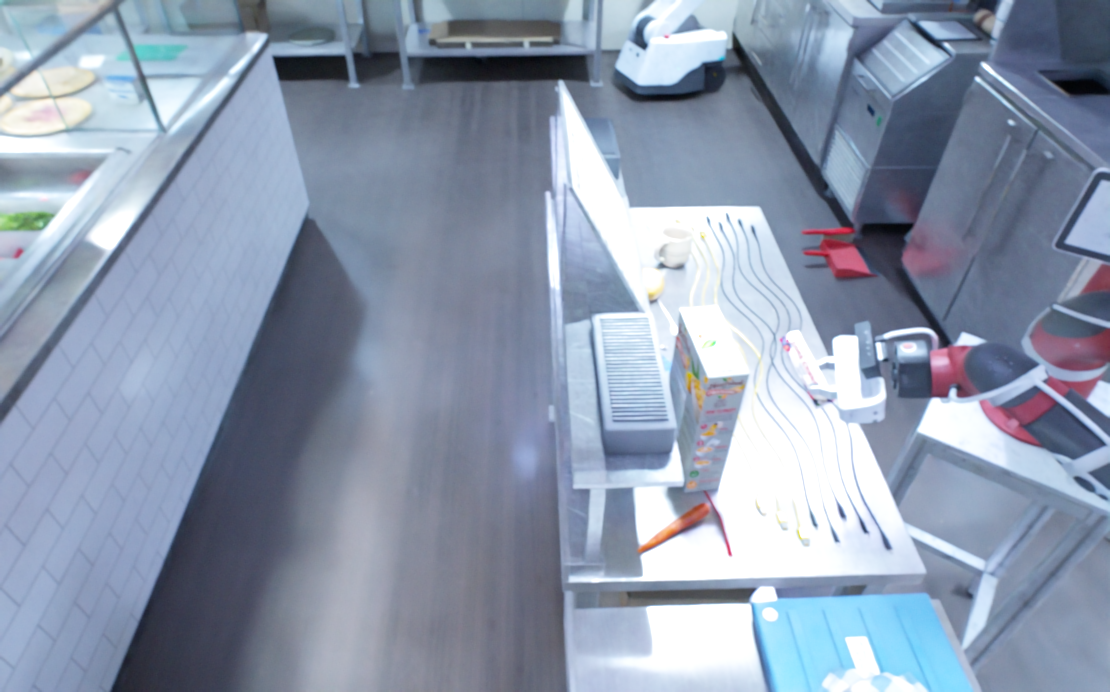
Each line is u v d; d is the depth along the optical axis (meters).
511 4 5.278
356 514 2.416
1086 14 2.588
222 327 2.660
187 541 2.339
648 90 4.754
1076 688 2.000
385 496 2.470
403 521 2.396
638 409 1.130
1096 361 1.384
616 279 1.490
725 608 1.248
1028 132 2.452
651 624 1.227
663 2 4.694
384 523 2.390
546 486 2.501
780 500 1.414
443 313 3.189
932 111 3.154
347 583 2.230
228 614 2.155
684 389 1.357
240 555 2.302
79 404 1.814
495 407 2.774
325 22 5.328
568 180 1.216
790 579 1.301
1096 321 1.224
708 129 4.513
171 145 2.385
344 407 2.775
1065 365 1.400
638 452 1.147
